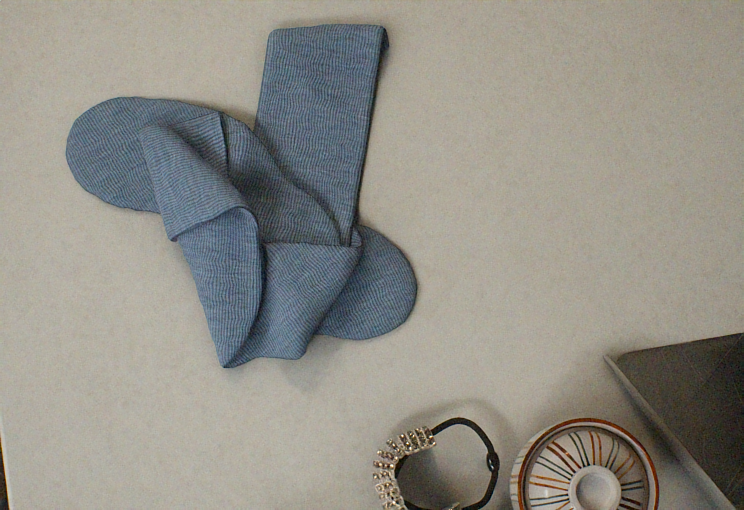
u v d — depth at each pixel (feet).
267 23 2.596
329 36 2.559
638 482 2.269
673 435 2.404
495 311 2.527
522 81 2.600
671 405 2.510
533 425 2.497
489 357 2.513
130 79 2.568
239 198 2.406
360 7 2.609
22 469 2.446
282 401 2.484
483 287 2.533
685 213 2.572
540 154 2.578
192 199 2.433
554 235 2.555
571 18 2.624
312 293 2.442
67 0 2.587
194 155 2.460
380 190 2.554
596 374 2.517
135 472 2.453
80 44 2.574
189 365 2.488
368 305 2.506
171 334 2.495
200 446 2.465
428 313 2.521
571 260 2.549
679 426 2.505
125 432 2.464
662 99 2.606
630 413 2.508
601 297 2.540
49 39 2.573
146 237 2.522
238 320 2.450
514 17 2.619
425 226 2.547
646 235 2.562
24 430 2.457
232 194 2.410
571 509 2.239
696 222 2.570
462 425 2.491
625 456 2.277
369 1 2.612
